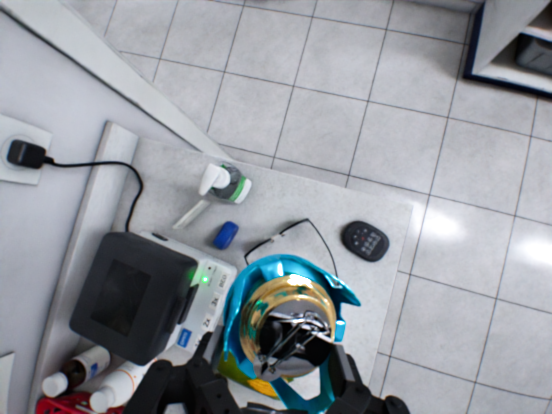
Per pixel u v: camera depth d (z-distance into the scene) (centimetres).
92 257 55.6
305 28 152.3
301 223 54.2
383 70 145.2
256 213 55.4
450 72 141.0
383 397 132.0
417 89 142.3
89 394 55.8
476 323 129.9
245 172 56.4
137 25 165.1
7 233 39.8
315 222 53.9
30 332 47.6
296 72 150.8
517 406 124.2
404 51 144.7
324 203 54.0
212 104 155.1
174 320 43.7
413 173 139.0
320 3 152.5
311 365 19.1
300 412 13.6
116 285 43.2
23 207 41.3
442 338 131.1
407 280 135.2
